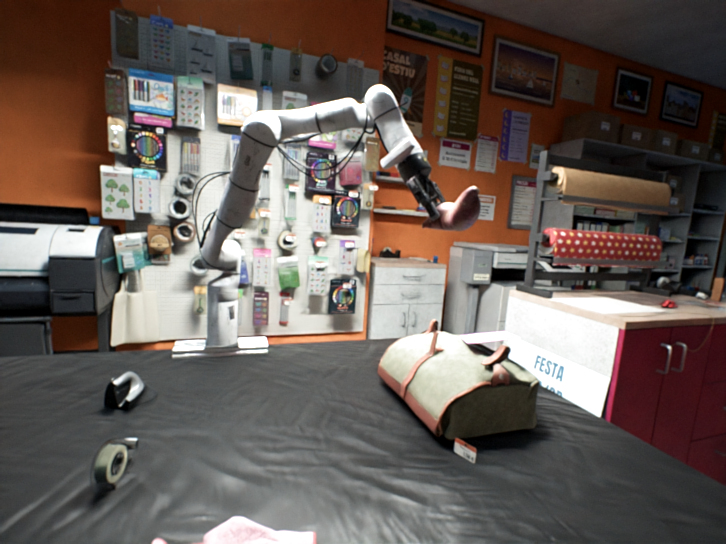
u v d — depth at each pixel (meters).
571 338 1.465
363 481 0.679
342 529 0.570
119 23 1.787
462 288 3.011
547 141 3.501
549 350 1.563
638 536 0.595
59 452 0.702
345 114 0.953
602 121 3.259
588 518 0.626
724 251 4.547
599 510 0.646
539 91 3.371
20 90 2.135
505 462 0.762
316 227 2.247
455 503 0.640
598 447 0.839
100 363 1.108
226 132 2.155
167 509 0.586
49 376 1.004
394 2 2.793
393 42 2.846
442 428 0.825
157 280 2.149
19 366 1.052
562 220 3.368
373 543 0.549
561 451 0.814
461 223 0.832
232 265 1.207
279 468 0.699
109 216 1.873
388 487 0.668
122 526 0.549
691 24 3.050
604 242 1.744
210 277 2.246
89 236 1.726
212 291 1.190
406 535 0.567
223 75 2.105
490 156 3.305
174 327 2.218
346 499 0.632
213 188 2.177
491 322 2.683
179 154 2.089
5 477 0.630
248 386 1.023
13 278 1.619
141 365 1.113
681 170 3.920
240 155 0.992
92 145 2.291
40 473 0.645
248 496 0.624
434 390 0.854
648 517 0.637
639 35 3.265
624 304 1.595
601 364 1.348
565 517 0.624
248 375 1.093
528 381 0.880
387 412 0.932
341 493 0.645
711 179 4.143
